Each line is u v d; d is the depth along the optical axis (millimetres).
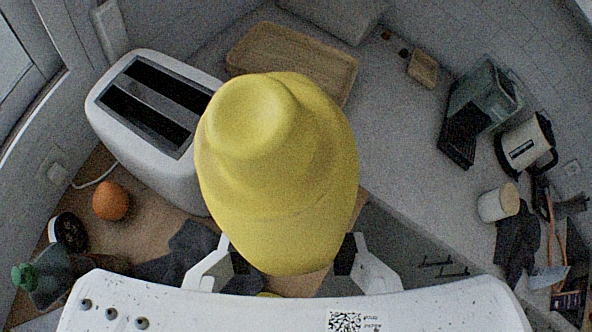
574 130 541
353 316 80
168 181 288
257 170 51
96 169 427
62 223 308
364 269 116
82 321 59
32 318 253
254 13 703
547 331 725
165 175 280
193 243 414
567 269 432
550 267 505
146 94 304
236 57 611
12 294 246
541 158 753
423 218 559
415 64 759
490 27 560
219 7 567
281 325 77
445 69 805
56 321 273
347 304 85
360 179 562
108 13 249
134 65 326
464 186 623
